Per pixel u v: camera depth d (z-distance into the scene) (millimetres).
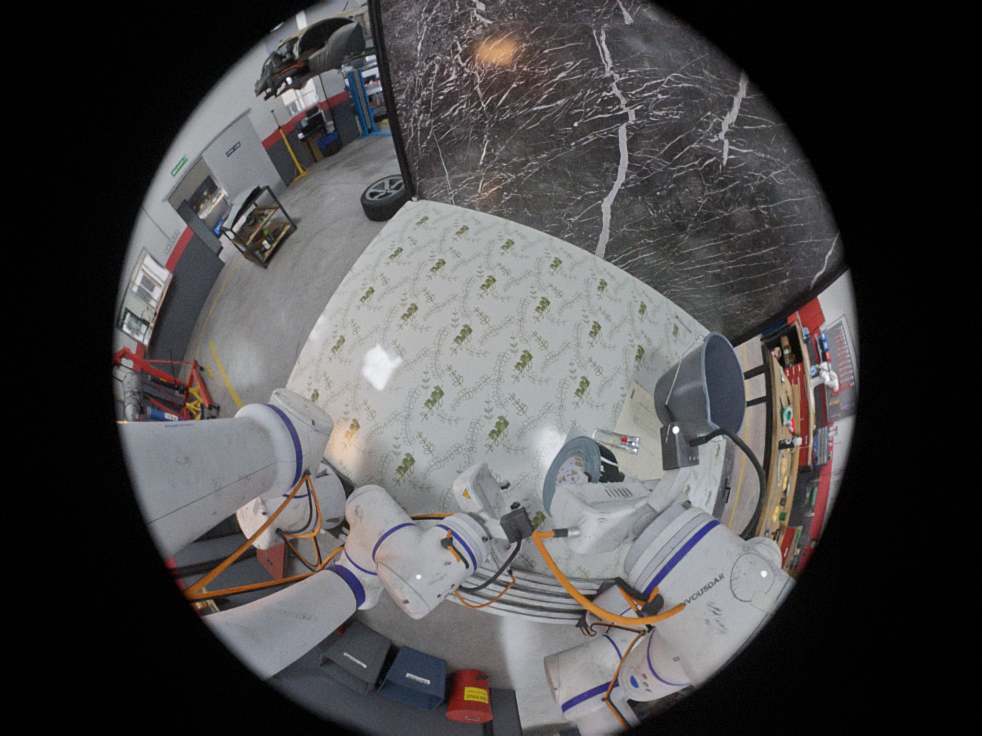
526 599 401
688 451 135
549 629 832
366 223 1866
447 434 587
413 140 595
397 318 690
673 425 149
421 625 833
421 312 698
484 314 700
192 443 62
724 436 318
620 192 516
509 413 609
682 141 246
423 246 789
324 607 118
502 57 250
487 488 370
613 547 152
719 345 432
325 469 476
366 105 2305
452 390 624
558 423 602
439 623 853
